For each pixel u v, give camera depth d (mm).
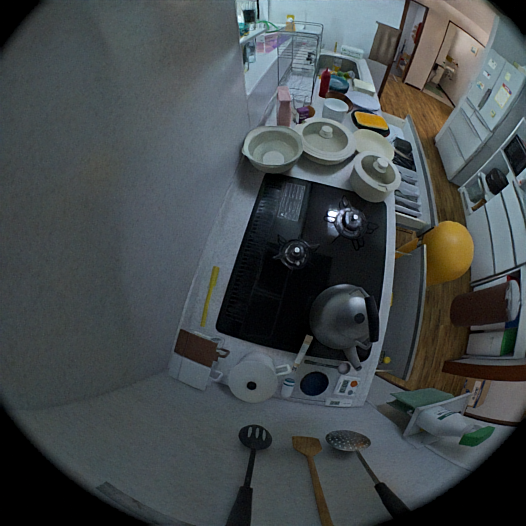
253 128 790
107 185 216
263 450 207
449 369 909
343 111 776
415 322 778
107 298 243
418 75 2456
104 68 132
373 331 311
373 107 933
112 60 136
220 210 663
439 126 2244
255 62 755
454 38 1611
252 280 666
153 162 301
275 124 908
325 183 759
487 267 1059
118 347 263
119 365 259
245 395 383
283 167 683
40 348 95
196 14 214
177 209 419
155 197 333
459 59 1846
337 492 75
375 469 114
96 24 75
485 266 1091
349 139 758
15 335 60
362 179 640
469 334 1076
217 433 236
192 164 430
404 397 340
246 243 661
